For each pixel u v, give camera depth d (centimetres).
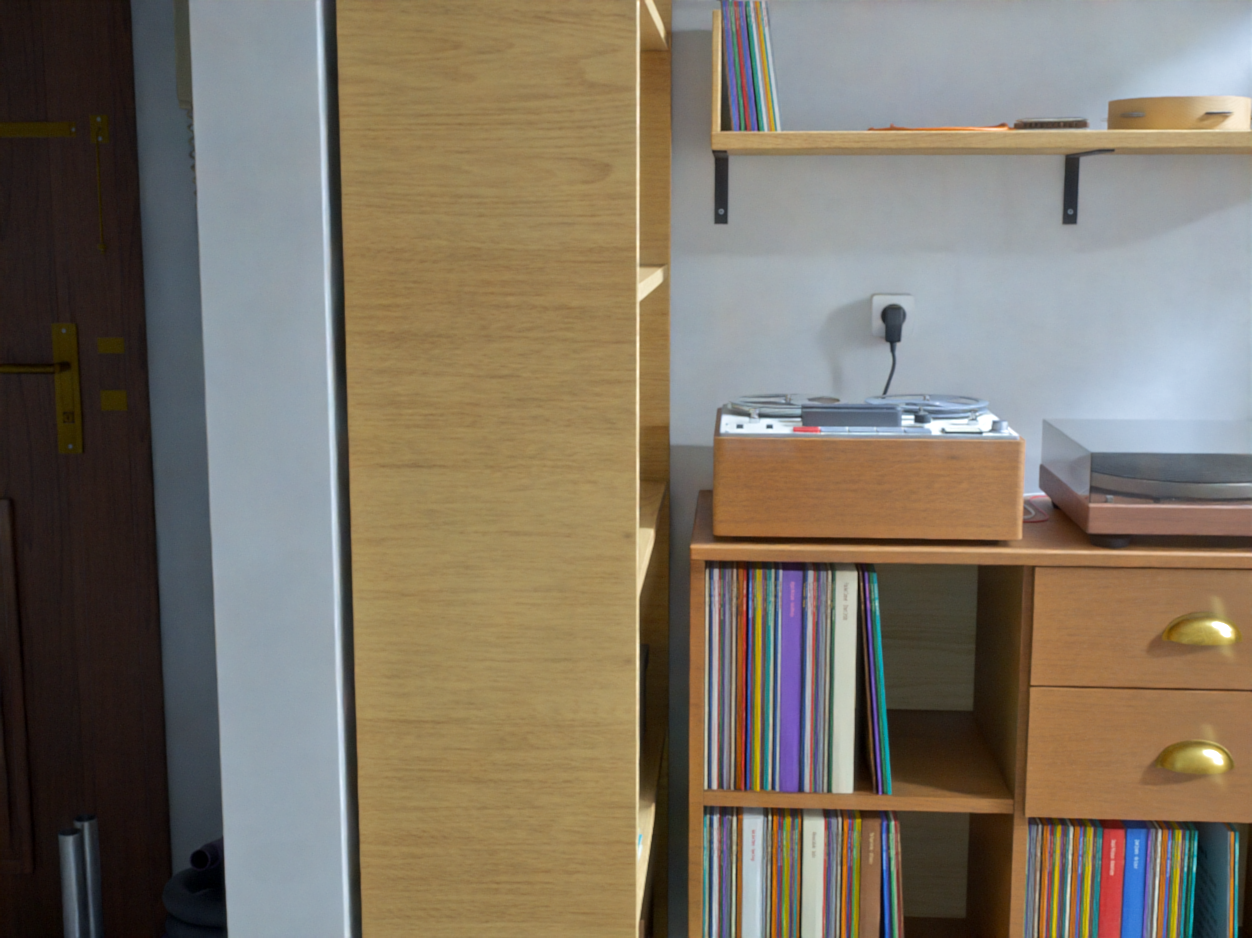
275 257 169.3
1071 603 212.7
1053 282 250.1
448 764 181.1
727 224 252.2
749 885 225.4
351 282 173.2
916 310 252.3
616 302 171.5
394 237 172.1
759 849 224.5
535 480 175.2
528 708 179.4
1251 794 215.0
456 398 174.4
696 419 257.5
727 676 222.9
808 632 219.1
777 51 247.5
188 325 260.9
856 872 224.7
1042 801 217.2
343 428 180.7
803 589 217.9
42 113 257.1
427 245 171.9
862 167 249.4
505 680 179.0
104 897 278.0
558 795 180.7
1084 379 252.1
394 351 174.0
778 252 252.4
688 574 261.6
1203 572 210.8
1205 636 209.4
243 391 171.8
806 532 213.8
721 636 220.5
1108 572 211.7
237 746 178.3
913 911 265.2
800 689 220.4
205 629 269.0
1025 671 216.4
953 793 222.2
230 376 171.7
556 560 176.4
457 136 169.9
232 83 166.7
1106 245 248.6
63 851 219.1
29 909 279.4
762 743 222.5
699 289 254.2
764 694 221.4
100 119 255.1
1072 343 251.4
